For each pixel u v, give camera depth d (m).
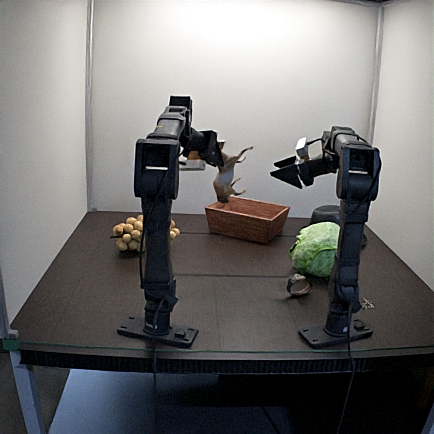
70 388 1.545
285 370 1.033
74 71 1.613
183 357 1.015
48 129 1.357
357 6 1.757
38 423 1.116
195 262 1.520
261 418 1.461
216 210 1.749
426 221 1.438
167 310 1.064
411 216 1.550
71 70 1.569
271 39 1.795
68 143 1.605
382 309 1.253
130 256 1.539
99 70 1.807
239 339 1.092
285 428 1.415
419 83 1.479
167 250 1.019
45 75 1.282
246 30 1.780
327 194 2.013
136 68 1.812
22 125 1.129
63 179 1.564
